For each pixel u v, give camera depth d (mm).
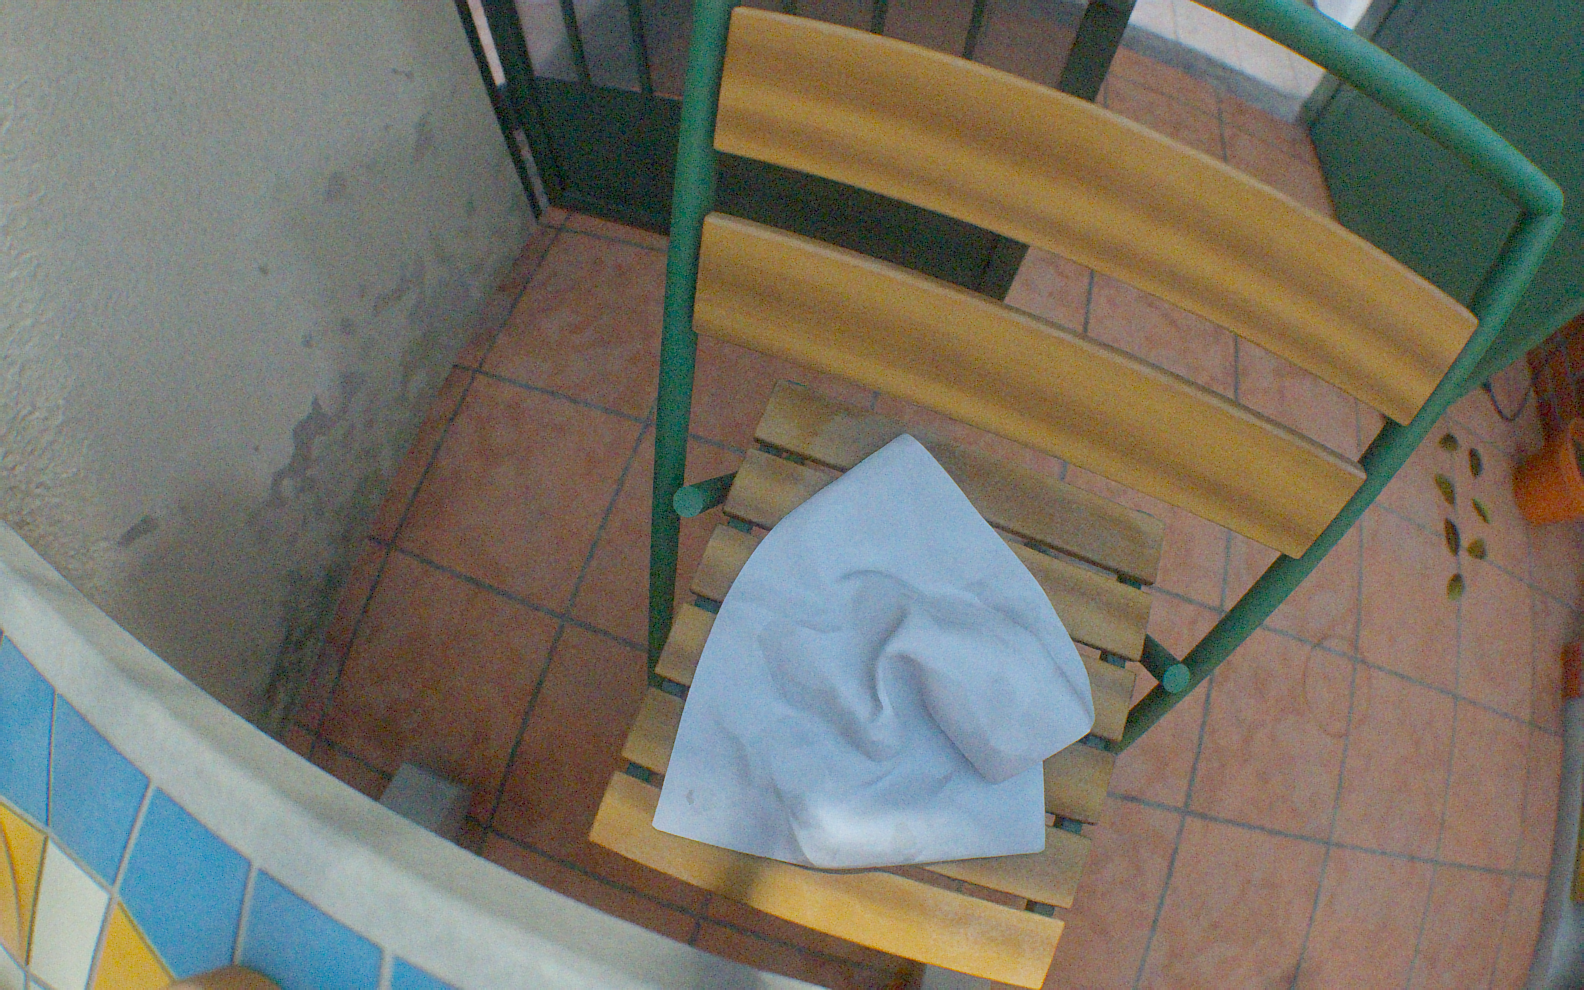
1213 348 1080
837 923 403
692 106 296
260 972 137
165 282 479
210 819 152
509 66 838
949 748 438
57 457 407
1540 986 630
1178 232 259
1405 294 229
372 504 939
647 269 1099
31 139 283
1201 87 1345
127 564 517
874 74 259
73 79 296
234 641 704
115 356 447
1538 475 929
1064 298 1099
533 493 971
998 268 898
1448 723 861
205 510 617
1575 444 879
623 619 916
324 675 876
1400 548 966
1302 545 335
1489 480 1019
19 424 358
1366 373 260
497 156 942
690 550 948
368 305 796
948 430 1013
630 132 919
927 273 981
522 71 842
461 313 1014
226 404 610
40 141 292
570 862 811
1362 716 872
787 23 253
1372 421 1048
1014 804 415
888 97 264
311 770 199
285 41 493
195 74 412
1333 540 330
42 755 150
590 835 418
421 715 865
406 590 920
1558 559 964
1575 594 937
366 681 876
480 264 1015
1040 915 405
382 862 156
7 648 161
